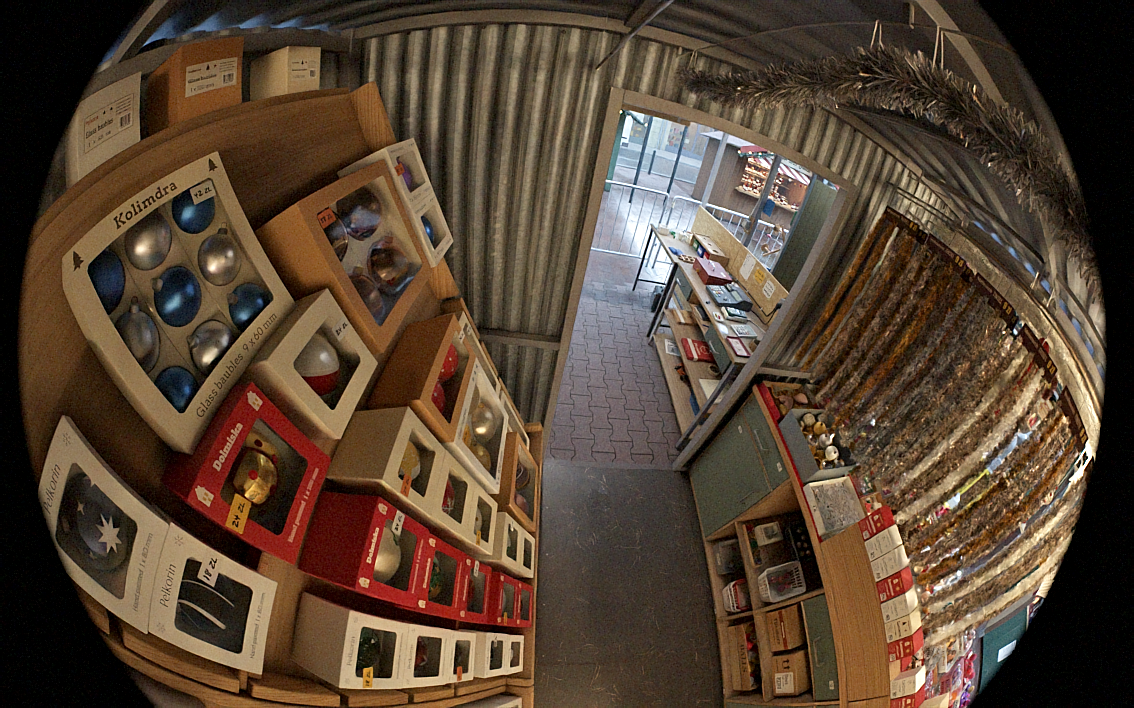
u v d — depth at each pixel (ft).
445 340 1.940
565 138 2.841
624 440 7.429
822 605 2.343
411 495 1.317
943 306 1.760
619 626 4.316
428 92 2.424
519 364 4.862
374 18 1.590
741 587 4.393
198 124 0.533
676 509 6.200
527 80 2.416
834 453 3.419
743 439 4.981
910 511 1.713
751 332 6.190
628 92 2.379
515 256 3.728
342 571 0.868
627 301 12.041
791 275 7.793
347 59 1.890
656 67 2.302
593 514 5.955
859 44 0.752
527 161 3.006
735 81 1.208
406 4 1.517
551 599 4.604
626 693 3.338
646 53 2.209
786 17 0.962
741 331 6.152
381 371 1.802
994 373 1.046
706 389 6.954
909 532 2.491
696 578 5.057
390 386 1.690
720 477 5.428
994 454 0.938
